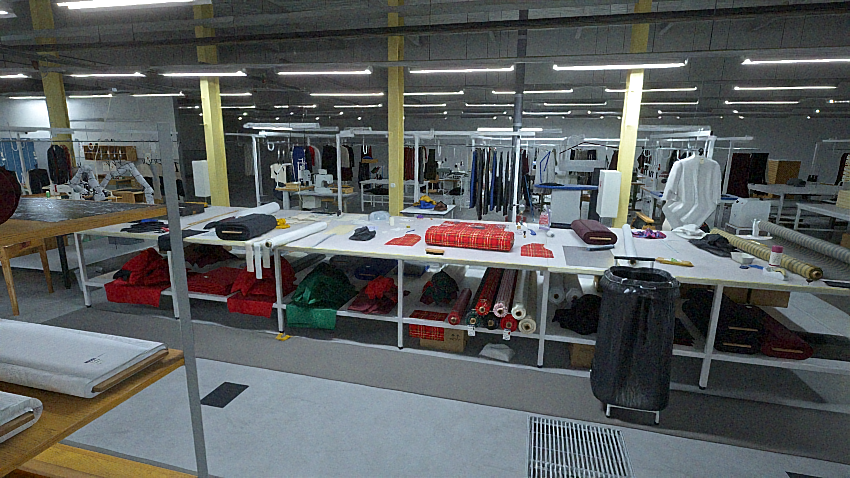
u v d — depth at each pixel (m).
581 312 3.644
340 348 3.917
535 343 4.073
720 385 3.396
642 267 3.082
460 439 2.744
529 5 6.145
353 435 2.770
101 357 1.011
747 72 17.444
